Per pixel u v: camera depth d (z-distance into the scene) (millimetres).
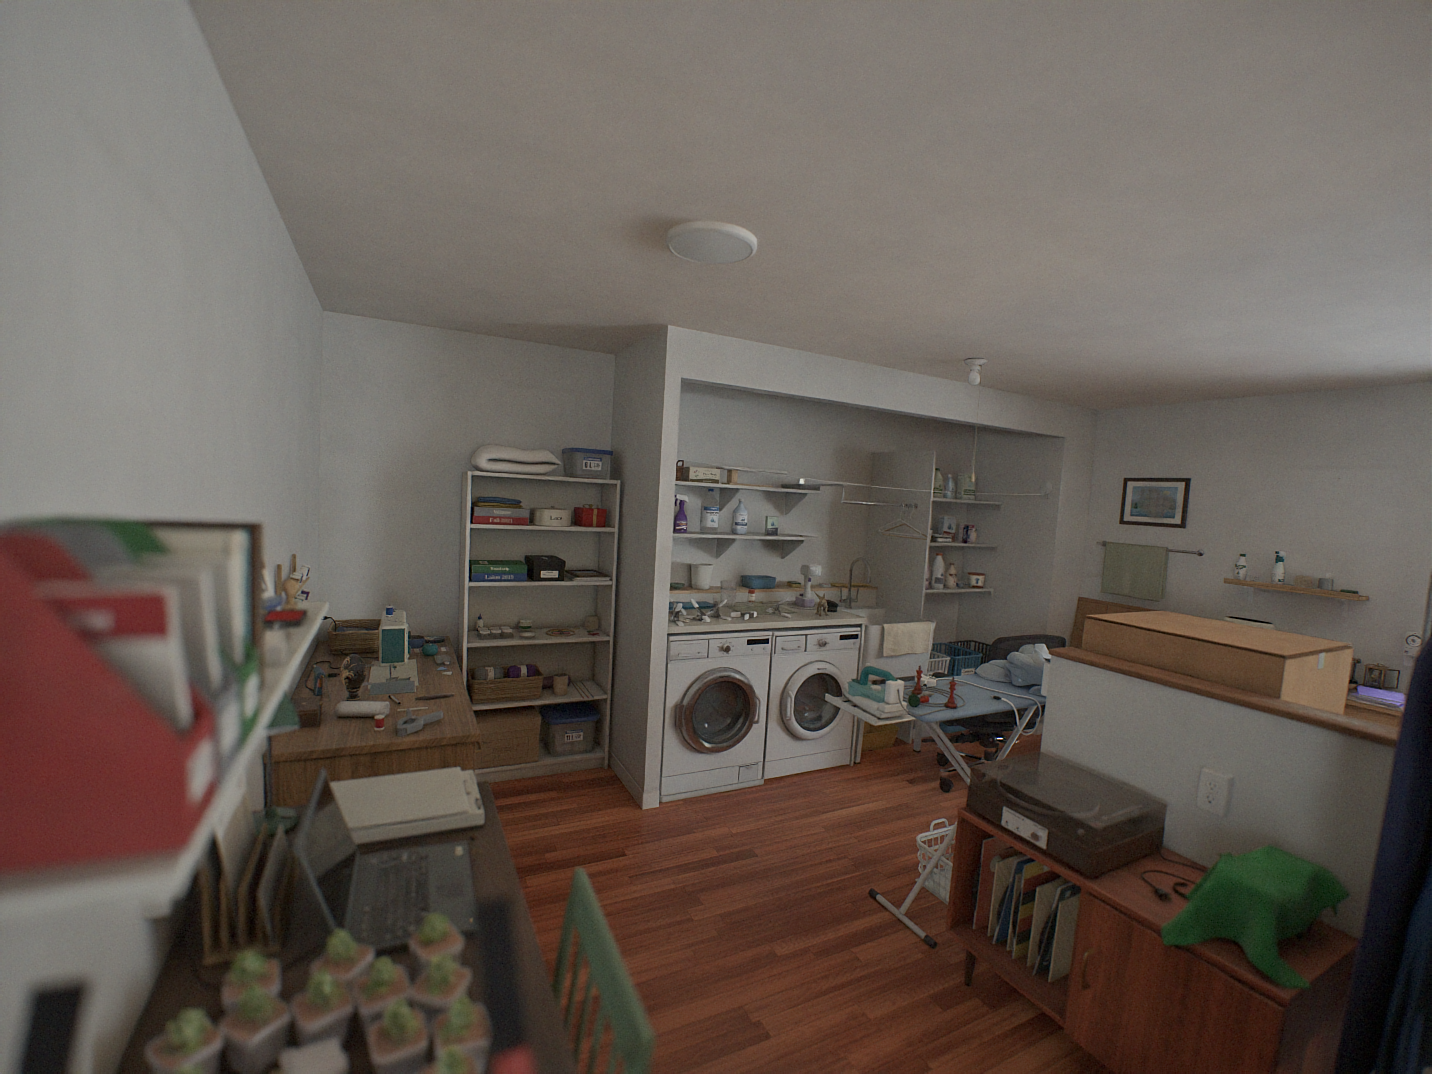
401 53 1122
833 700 2218
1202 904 1416
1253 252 1716
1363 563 3144
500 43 1088
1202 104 1119
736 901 2426
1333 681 1892
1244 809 1674
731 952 2144
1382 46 928
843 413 4410
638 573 3222
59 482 687
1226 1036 1322
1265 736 1638
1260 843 1637
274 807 1431
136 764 473
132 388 876
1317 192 1374
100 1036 769
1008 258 1905
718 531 4052
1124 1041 1519
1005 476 4733
